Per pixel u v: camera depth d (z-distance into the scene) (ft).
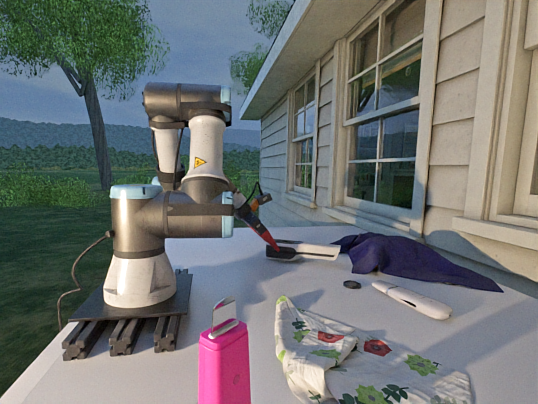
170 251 3.091
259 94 11.985
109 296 1.609
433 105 3.964
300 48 7.315
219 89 1.890
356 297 2.056
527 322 1.740
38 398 1.094
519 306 1.951
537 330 1.651
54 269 10.355
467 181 3.448
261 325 1.662
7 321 6.841
